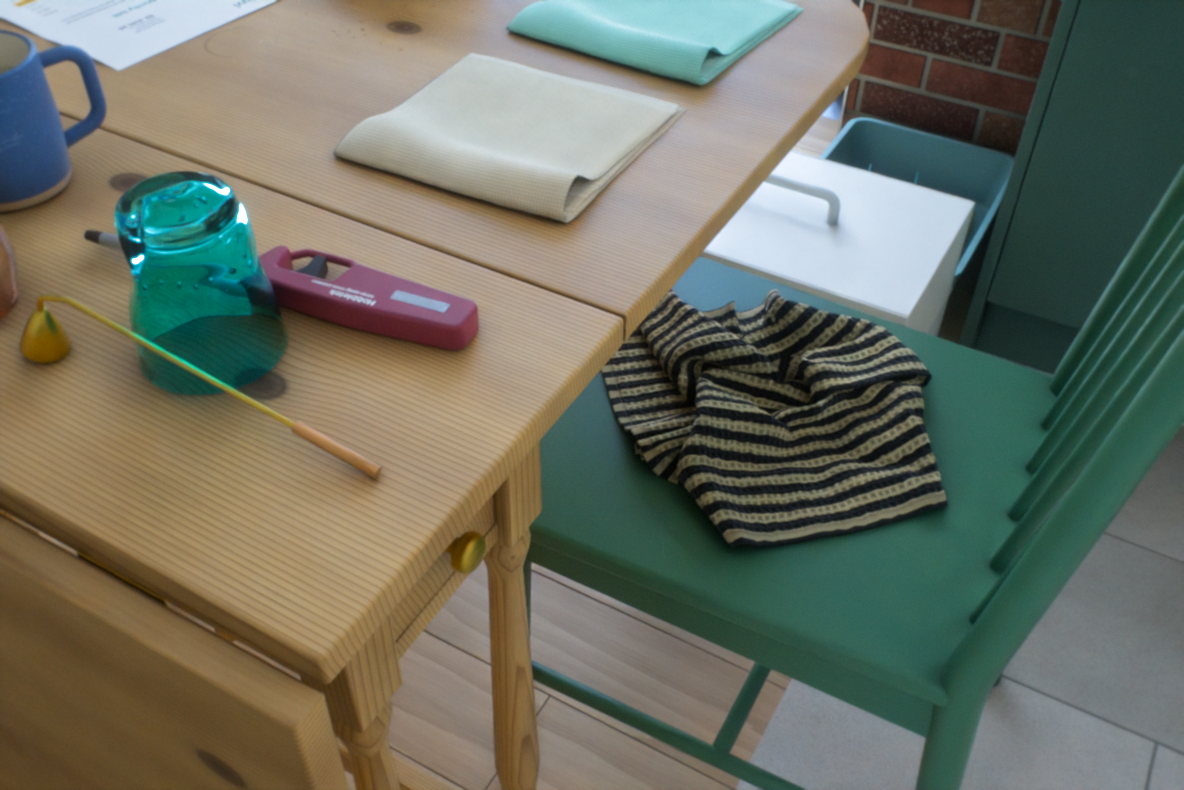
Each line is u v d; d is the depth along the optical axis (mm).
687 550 920
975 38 2032
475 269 705
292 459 582
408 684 1350
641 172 794
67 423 599
